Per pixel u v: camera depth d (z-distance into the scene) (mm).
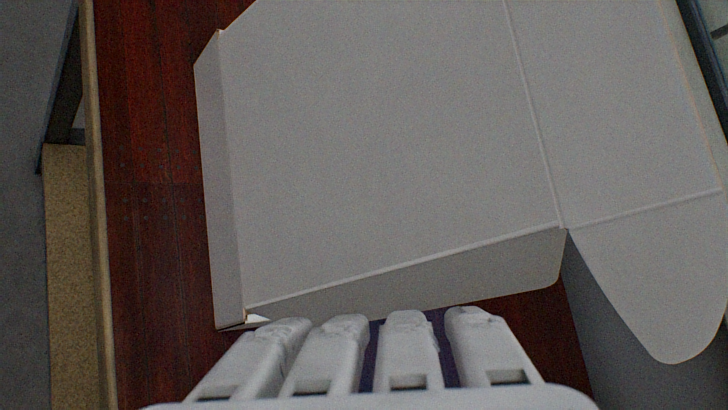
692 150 192
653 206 200
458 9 269
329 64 337
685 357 199
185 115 471
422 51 284
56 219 994
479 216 252
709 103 690
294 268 346
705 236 190
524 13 243
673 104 198
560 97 228
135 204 422
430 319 573
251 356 126
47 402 1048
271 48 383
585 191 218
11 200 1114
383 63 303
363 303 331
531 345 661
